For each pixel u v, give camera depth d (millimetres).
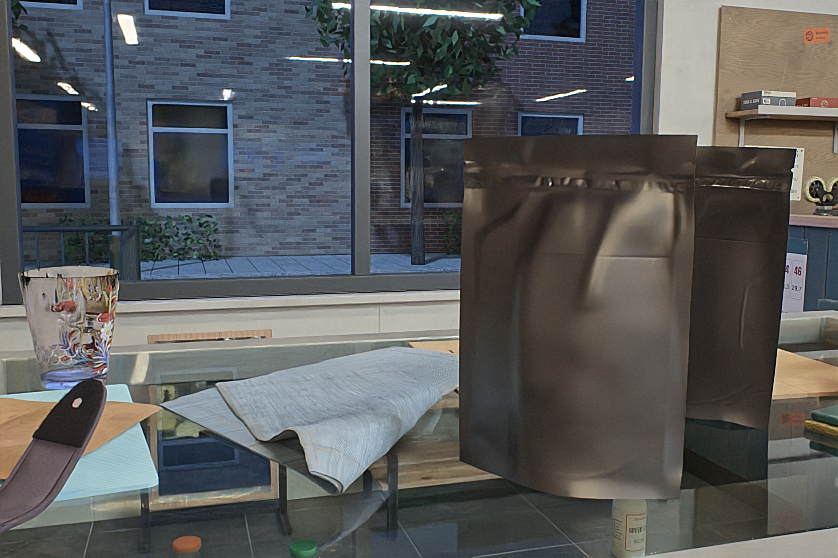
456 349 902
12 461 512
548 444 492
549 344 486
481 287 520
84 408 478
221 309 2699
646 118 3133
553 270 488
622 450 482
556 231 489
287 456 545
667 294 474
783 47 3205
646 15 3082
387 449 540
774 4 3197
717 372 636
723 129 3167
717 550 416
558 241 488
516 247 505
